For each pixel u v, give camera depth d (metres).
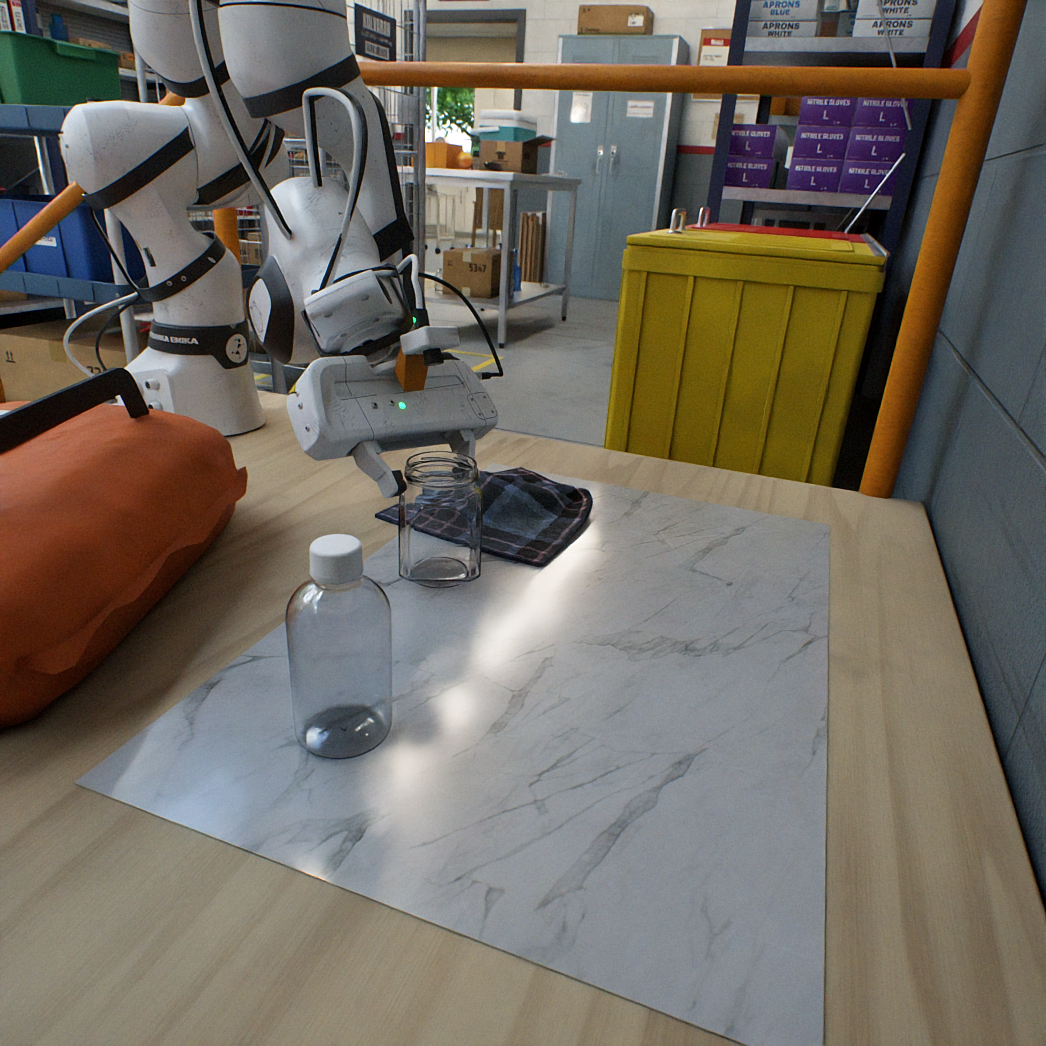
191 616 0.610
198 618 0.608
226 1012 0.327
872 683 0.579
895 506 0.922
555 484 0.903
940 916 0.392
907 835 0.441
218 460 0.705
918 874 0.416
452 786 0.455
